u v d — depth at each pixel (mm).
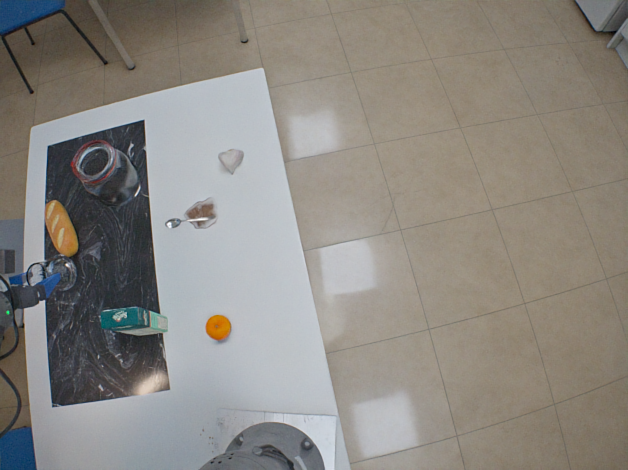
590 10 2130
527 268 1756
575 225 1810
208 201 1117
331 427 914
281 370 970
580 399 1563
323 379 960
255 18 2275
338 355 1674
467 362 1642
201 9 2322
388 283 1762
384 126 2009
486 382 1612
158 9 2344
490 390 1600
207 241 1081
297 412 938
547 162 1919
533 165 1916
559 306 1695
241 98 1222
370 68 2126
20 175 2011
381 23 2230
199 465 904
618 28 2134
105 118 1223
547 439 1521
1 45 2349
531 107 2023
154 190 1135
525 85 2069
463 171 1917
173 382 968
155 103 1231
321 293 1759
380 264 1790
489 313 1702
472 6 2263
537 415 1555
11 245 1388
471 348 1659
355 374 1647
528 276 1745
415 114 2026
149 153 1174
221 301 1029
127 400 956
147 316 893
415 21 2229
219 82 1245
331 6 2285
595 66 2108
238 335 1000
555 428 1533
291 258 1058
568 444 1507
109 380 972
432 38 2185
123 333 1009
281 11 2285
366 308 1731
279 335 997
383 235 1831
